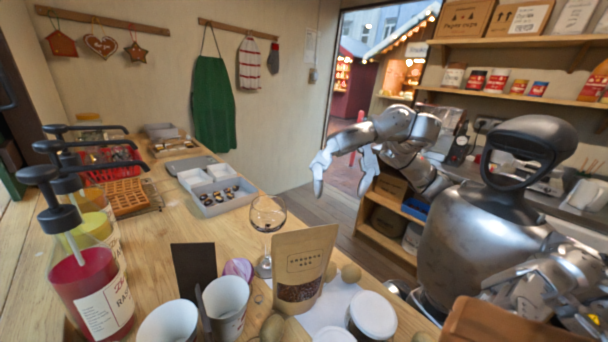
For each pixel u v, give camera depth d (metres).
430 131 0.339
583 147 1.238
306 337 0.401
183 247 0.364
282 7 1.757
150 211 0.660
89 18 1.087
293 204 2.386
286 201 2.429
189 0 1.338
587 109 1.199
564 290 0.232
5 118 0.578
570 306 0.259
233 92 1.742
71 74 1.123
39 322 0.341
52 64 1.069
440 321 0.579
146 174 0.912
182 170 0.937
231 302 0.420
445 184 0.544
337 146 0.342
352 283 0.500
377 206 2.115
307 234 0.377
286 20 1.823
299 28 1.936
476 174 1.276
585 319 0.239
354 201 2.564
